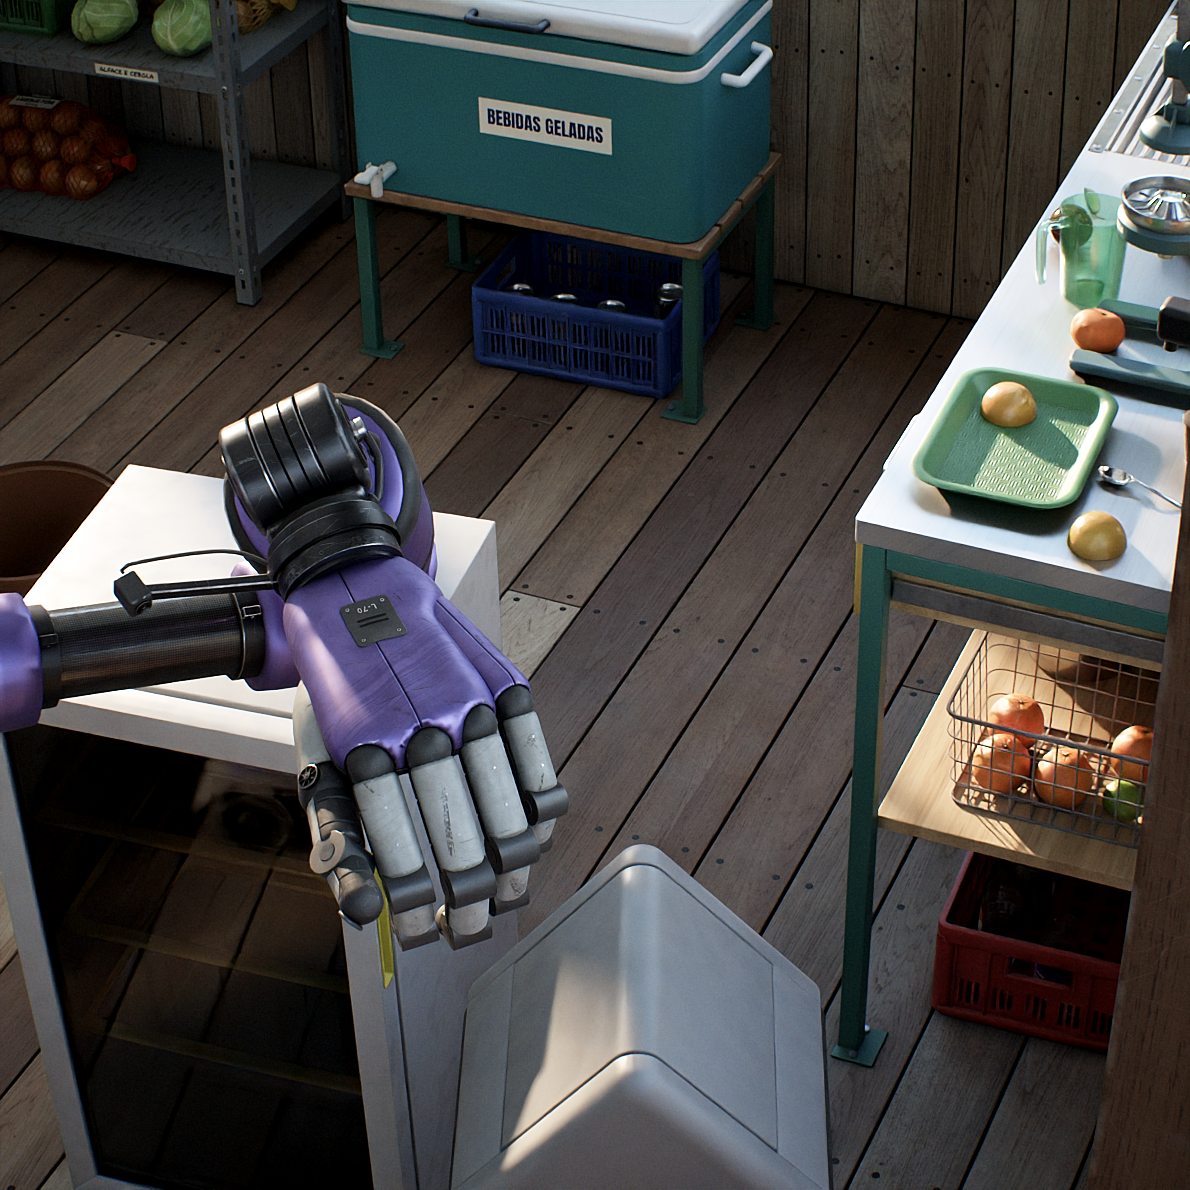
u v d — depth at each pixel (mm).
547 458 4806
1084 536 3013
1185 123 3170
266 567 1867
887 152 5051
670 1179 2447
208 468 4805
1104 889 3809
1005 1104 3482
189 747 2827
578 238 5181
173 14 5036
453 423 4910
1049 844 3309
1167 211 3235
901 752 4100
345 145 5497
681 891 2634
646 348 4912
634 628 4379
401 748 1625
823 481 4727
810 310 5228
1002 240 5059
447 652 1677
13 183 5506
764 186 4971
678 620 4395
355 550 1728
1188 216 3234
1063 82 4815
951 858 3895
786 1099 2557
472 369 5068
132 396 5019
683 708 4203
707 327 5097
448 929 1666
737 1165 2438
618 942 2545
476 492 4720
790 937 3764
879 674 3203
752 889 3851
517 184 4773
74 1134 3288
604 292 5227
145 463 4823
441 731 1633
